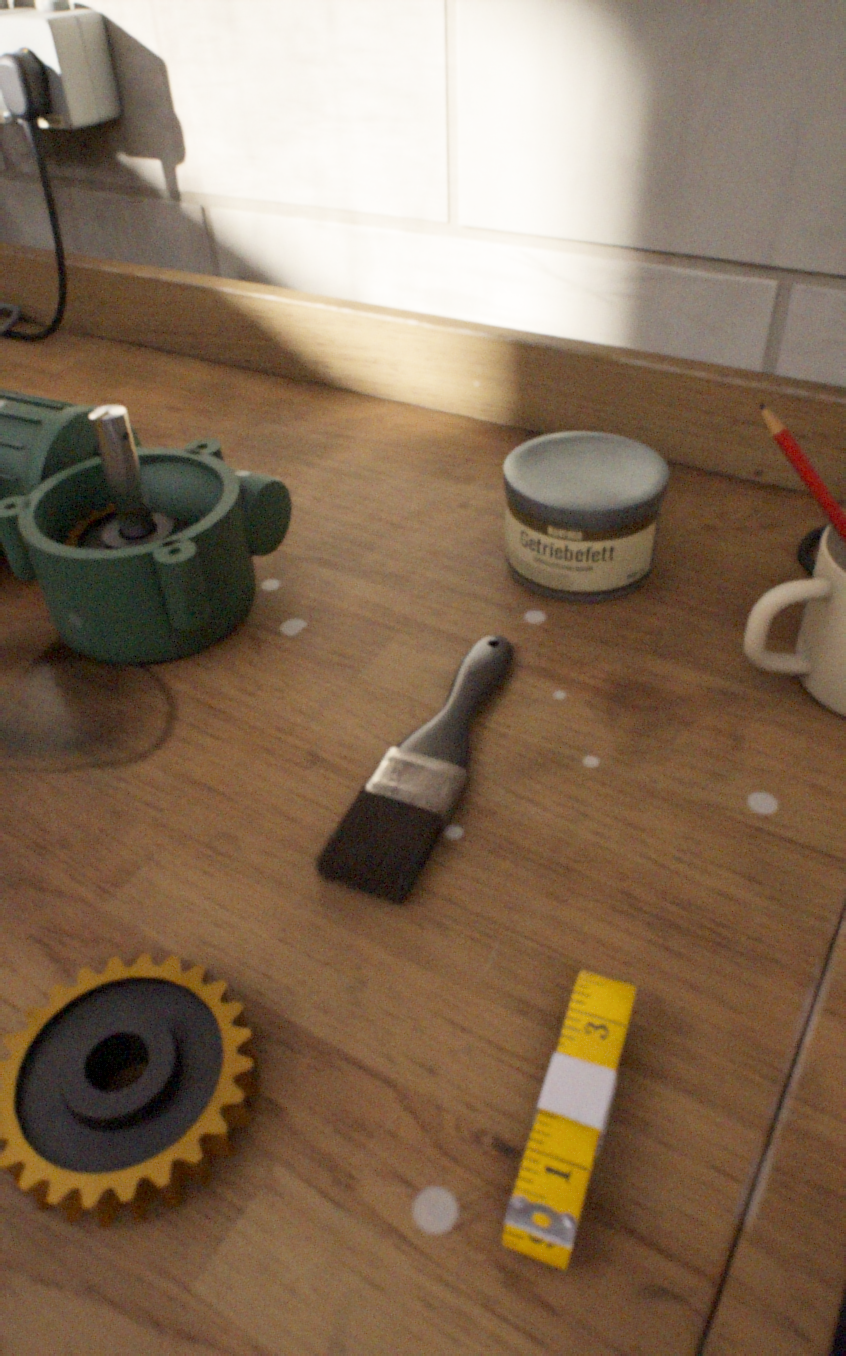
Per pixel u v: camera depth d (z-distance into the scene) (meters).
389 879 0.397
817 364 0.641
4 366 0.870
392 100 0.689
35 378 0.845
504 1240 0.289
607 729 0.476
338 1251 0.300
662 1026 0.354
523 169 0.667
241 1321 0.286
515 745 0.470
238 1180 0.318
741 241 0.621
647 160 0.622
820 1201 0.306
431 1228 0.304
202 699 0.505
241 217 0.816
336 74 0.699
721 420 0.640
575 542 0.530
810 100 0.556
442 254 0.739
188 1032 0.342
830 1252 0.295
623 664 0.513
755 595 0.556
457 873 0.412
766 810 0.432
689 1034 0.351
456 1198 0.311
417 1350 0.279
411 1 0.641
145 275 0.836
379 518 0.637
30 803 0.453
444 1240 0.301
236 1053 0.335
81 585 0.490
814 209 0.588
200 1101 0.323
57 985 0.354
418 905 0.400
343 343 0.766
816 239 0.597
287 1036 0.357
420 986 0.371
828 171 0.573
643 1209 0.306
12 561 0.534
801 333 0.635
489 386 0.719
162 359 0.865
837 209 0.582
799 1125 0.324
